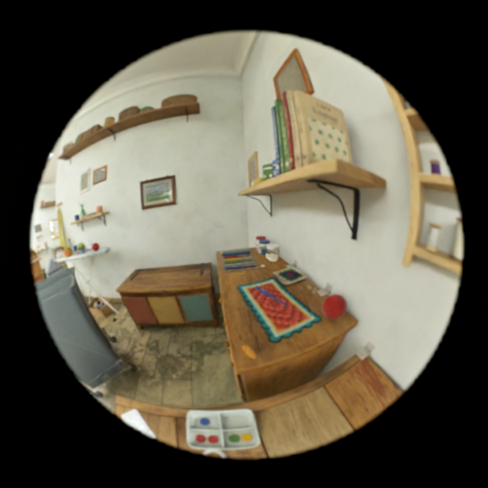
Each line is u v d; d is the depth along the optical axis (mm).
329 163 166
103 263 1263
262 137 858
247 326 347
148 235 1363
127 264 1369
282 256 842
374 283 272
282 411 154
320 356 326
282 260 769
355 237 313
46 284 286
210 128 1194
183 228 1446
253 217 1361
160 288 1016
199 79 897
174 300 1079
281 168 325
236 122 1231
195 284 1101
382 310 235
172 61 503
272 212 913
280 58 310
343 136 224
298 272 613
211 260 1619
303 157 235
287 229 747
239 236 1619
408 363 100
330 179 227
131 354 761
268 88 567
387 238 232
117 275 1359
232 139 1290
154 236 1385
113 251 1277
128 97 704
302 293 472
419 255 118
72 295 343
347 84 158
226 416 146
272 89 532
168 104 828
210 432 101
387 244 233
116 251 1290
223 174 1389
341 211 377
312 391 192
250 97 896
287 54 251
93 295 1294
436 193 87
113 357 492
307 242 584
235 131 1265
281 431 103
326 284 472
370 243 286
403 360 120
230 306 431
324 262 485
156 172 1202
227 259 781
